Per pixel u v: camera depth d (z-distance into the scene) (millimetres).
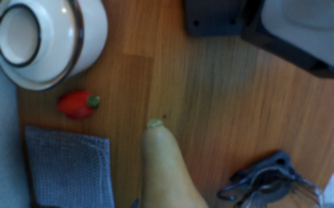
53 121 365
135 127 342
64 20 221
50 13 217
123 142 353
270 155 321
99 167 355
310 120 296
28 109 368
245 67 293
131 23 301
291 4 100
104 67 324
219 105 313
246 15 161
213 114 318
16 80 255
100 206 384
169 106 325
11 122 366
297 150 312
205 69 302
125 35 306
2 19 209
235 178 340
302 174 321
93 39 256
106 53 318
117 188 382
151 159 210
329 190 1273
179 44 299
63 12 219
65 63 240
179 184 204
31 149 369
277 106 300
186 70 307
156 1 287
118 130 349
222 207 359
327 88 280
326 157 307
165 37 299
